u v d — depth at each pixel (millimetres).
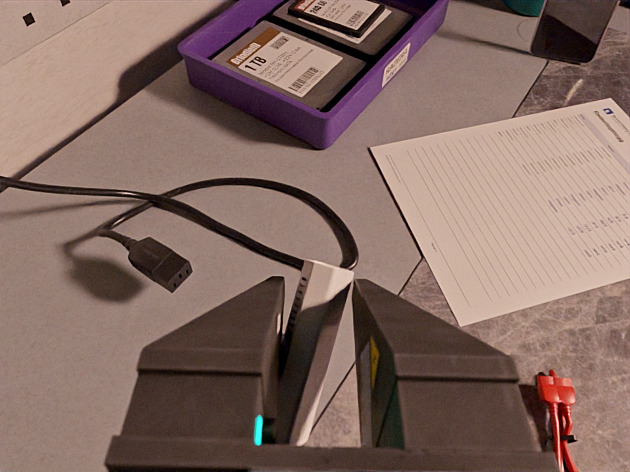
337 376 375
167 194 465
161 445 85
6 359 377
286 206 468
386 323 125
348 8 598
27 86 486
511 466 85
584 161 508
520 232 455
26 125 505
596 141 526
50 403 359
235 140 517
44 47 482
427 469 84
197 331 113
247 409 94
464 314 405
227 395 96
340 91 522
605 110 555
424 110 551
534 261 437
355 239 448
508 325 401
